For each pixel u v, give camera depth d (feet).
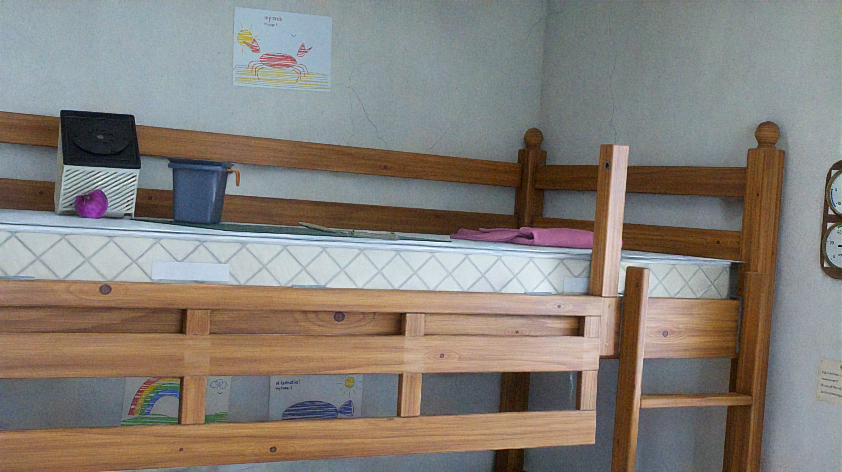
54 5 9.965
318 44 11.249
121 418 10.479
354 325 7.786
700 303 9.407
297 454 7.473
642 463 11.128
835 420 9.370
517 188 12.440
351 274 7.937
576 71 12.178
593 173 11.567
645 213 11.247
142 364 6.932
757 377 9.490
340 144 11.448
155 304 6.964
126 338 6.878
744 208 9.871
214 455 7.181
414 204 11.924
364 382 11.745
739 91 10.349
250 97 10.934
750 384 9.511
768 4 10.125
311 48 11.214
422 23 11.846
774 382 9.887
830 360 9.420
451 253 8.360
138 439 6.931
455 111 12.112
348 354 7.646
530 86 12.586
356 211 11.395
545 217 12.162
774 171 9.755
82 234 6.991
